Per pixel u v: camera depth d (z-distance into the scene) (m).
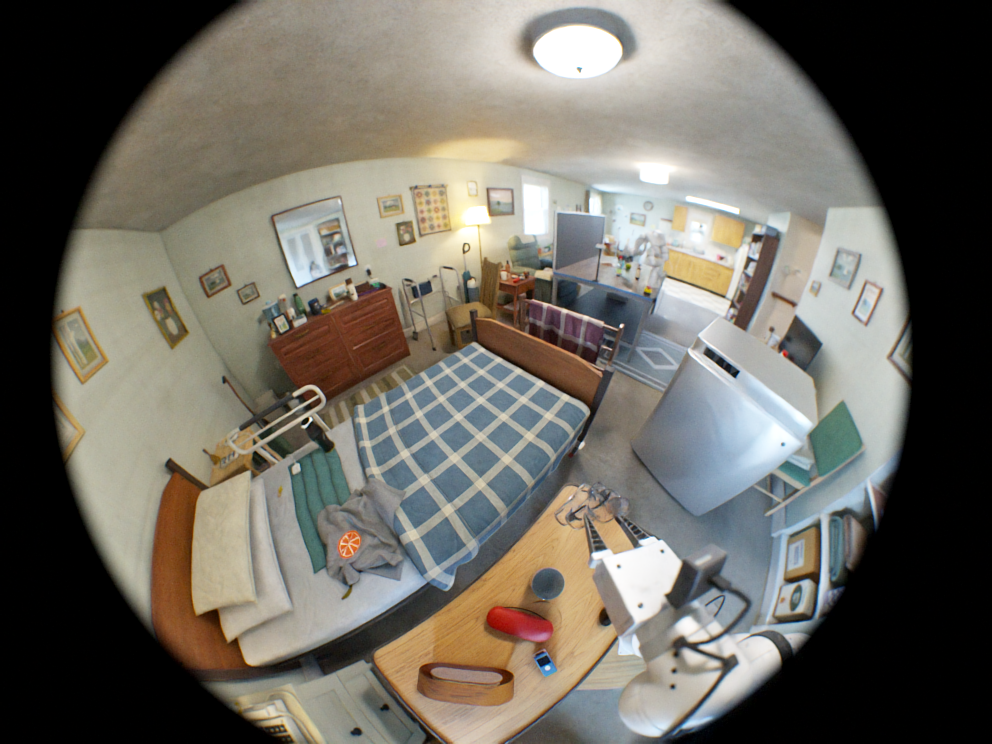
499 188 2.743
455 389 1.167
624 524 0.219
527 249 3.047
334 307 1.735
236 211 0.925
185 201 0.439
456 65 0.464
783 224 0.956
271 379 1.733
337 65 0.282
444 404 1.085
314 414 0.927
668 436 0.942
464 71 0.515
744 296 1.932
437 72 0.500
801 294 1.018
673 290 3.842
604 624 0.223
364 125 0.858
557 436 0.866
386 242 2.117
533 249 3.127
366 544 0.522
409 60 0.382
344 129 0.818
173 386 0.554
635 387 1.758
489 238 3.099
